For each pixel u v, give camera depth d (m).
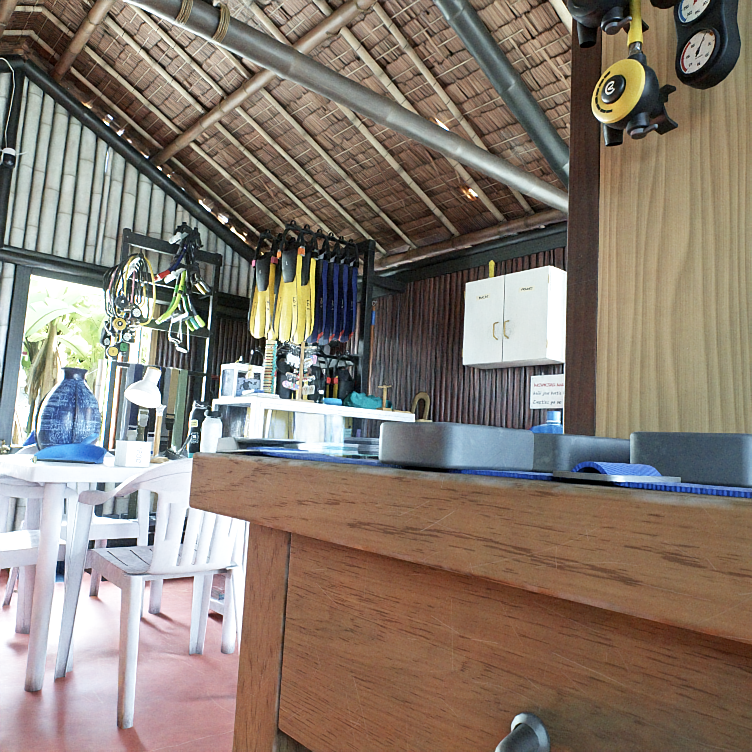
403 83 3.166
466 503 0.293
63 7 3.633
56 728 1.790
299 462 0.401
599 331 0.852
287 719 0.443
